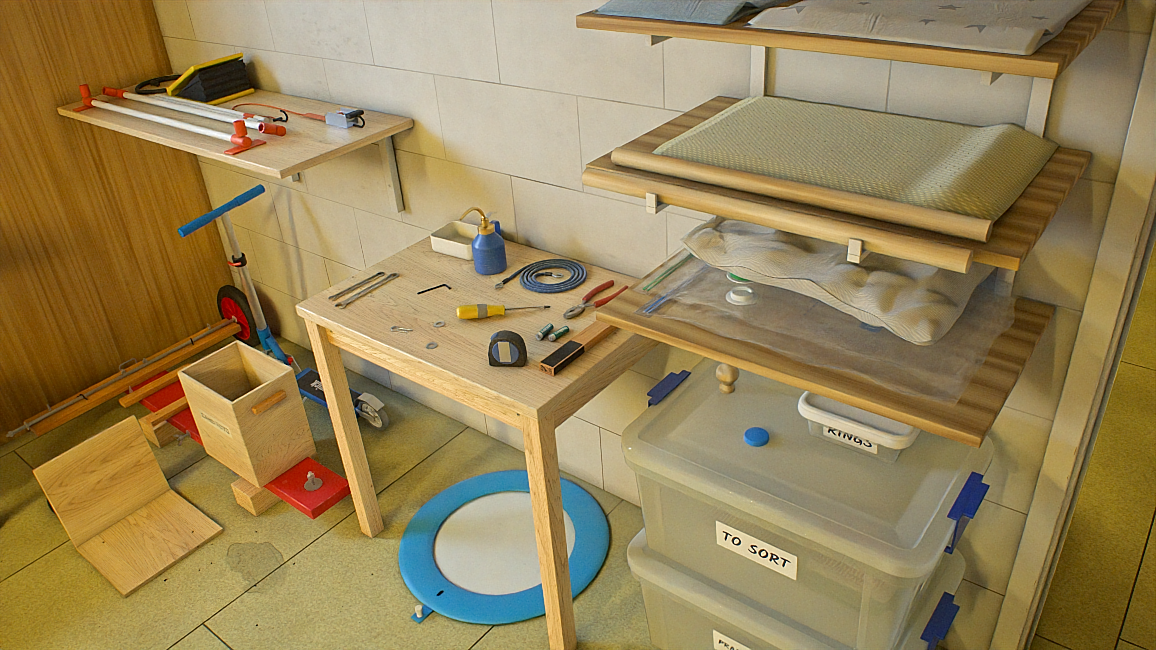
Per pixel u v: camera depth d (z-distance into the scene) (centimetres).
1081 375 141.9
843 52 102.6
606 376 177.3
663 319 146.4
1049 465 152.7
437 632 204.2
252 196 266.5
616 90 178.8
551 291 194.2
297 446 243.9
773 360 133.4
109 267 295.6
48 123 267.2
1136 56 118.1
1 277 268.3
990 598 175.4
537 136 198.9
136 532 239.4
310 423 280.8
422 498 245.7
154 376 291.9
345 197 260.2
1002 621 174.2
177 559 229.5
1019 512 162.3
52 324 285.1
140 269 304.8
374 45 220.8
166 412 269.1
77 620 214.0
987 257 102.4
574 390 165.2
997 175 117.3
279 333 330.7
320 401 281.7
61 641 208.4
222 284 332.8
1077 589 199.7
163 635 208.4
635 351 183.9
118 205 292.2
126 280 301.7
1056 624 191.8
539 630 202.6
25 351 280.3
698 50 162.5
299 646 203.1
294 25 238.6
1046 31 96.6
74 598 220.6
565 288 194.6
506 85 197.9
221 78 250.7
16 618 215.6
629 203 190.3
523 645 199.2
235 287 312.5
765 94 157.4
